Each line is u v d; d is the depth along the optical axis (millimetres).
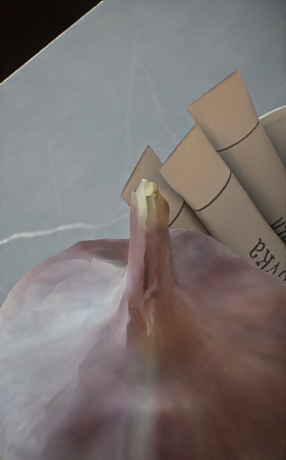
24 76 481
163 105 444
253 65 440
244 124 306
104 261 182
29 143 456
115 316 173
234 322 180
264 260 313
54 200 434
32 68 482
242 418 173
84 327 177
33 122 463
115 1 489
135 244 163
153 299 167
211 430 171
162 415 170
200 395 172
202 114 302
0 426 180
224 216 303
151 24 473
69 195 433
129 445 170
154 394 171
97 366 174
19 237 429
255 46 446
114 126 446
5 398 180
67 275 185
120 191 426
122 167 432
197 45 457
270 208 320
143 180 156
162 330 171
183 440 170
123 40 473
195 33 461
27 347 181
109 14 486
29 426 175
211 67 447
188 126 433
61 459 172
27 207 437
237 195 304
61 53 481
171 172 296
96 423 171
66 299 180
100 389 172
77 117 456
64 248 419
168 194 299
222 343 175
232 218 304
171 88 448
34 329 182
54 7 961
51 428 173
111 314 173
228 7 464
